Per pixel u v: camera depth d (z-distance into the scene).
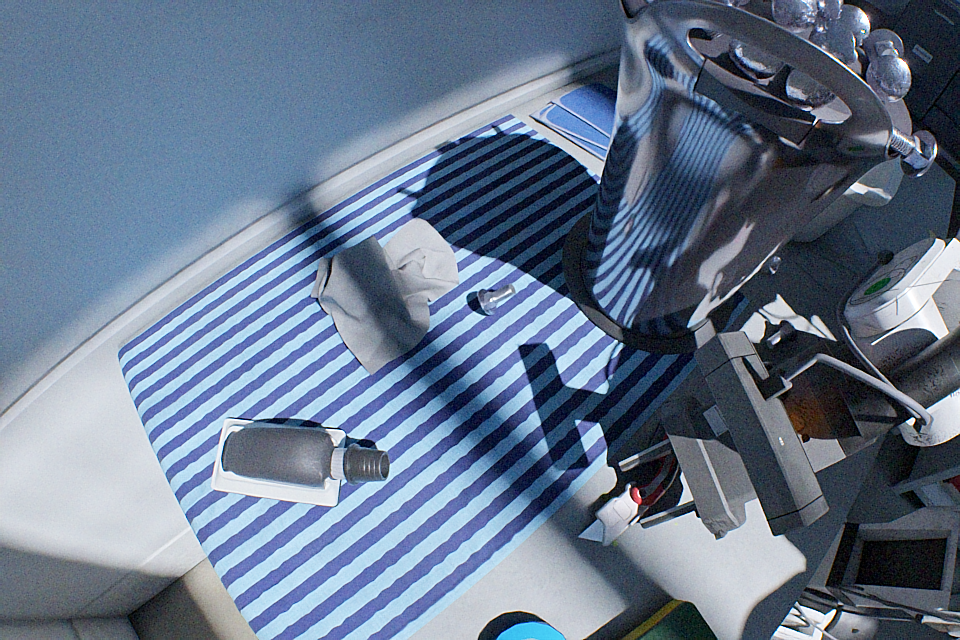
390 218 0.538
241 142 0.404
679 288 0.372
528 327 0.475
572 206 0.560
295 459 0.332
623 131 0.310
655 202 0.314
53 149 0.262
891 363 0.233
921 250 0.240
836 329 0.494
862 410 0.223
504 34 0.534
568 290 0.498
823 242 0.566
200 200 0.415
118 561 0.735
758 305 0.504
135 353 0.435
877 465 1.242
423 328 0.459
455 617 0.341
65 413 0.436
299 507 0.377
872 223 0.600
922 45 0.648
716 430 0.325
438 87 0.534
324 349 0.453
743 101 0.196
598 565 0.366
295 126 0.437
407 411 0.426
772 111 0.190
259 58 0.351
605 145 0.614
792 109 0.184
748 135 0.217
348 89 0.448
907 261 0.246
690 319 0.421
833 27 0.178
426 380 0.442
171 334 0.451
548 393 0.441
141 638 0.915
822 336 0.488
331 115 0.459
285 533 0.365
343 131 0.487
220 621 0.976
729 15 0.164
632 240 0.364
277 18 0.333
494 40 0.531
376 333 0.463
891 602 0.384
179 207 0.401
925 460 1.129
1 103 0.203
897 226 0.605
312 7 0.347
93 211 0.328
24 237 0.284
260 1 0.310
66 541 0.568
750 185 0.247
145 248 0.400
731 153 0.235
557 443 0.417
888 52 0.193
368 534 0.370
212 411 0.414
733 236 0.296
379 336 0.461
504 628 0.332
